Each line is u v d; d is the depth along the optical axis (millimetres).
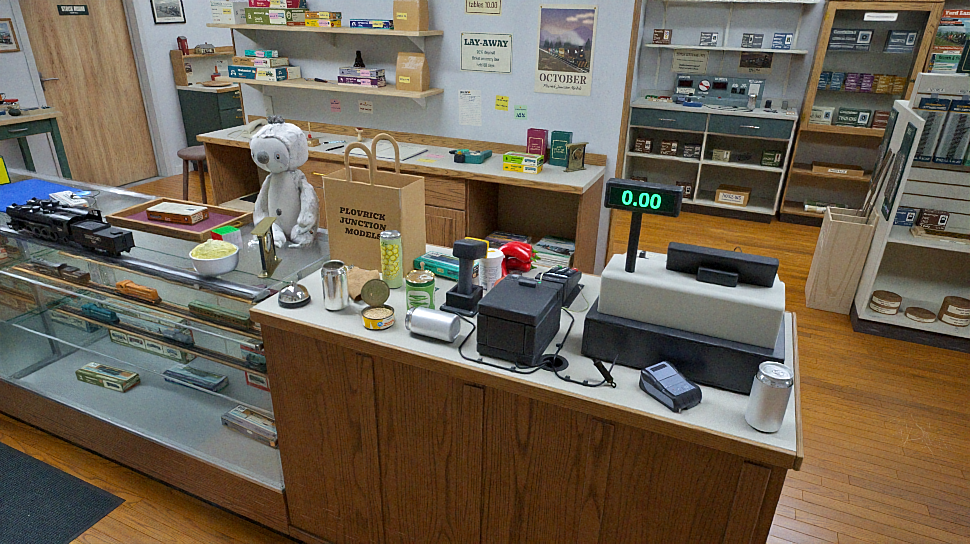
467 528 1578
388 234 1667
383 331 1484
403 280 1757
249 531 2067
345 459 1692
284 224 1878
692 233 4864
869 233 3406
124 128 5703
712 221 5145
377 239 1759
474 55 3213
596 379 1311
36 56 4904
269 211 1893
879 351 3233
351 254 1822
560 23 2971
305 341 1578
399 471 1616
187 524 2090
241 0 3697
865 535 2099
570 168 3018
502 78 3200
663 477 1273
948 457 2474
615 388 1281
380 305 1542
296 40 3641
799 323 3504
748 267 1251
